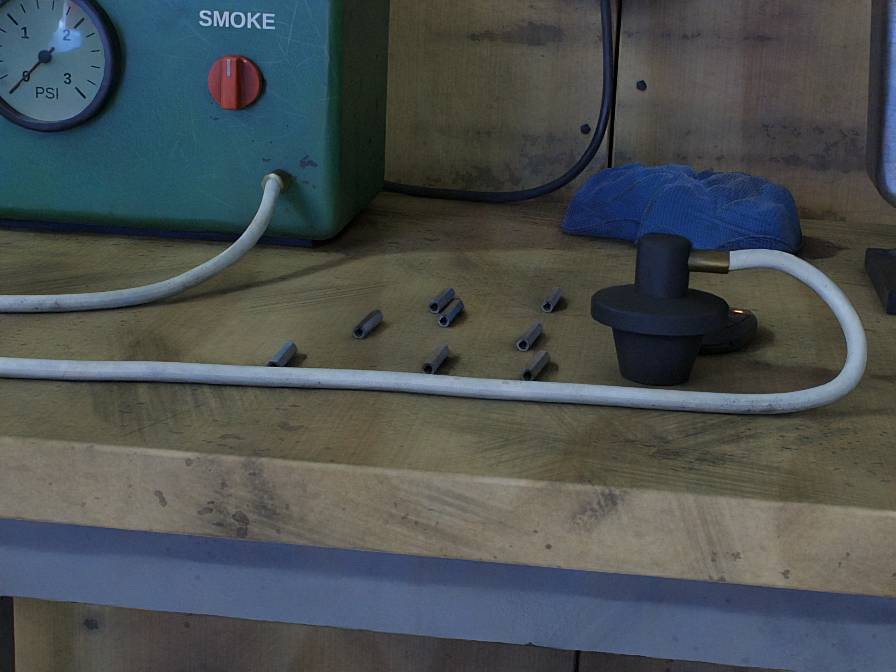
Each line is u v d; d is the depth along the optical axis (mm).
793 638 831
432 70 1440
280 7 1120
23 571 878
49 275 1068
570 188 1449
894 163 1062
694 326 859
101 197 1169
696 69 1409
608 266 1161
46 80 1148
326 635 1584
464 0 1422
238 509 755
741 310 997
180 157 1154
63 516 767
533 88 1432
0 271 1073
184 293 1036
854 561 723
